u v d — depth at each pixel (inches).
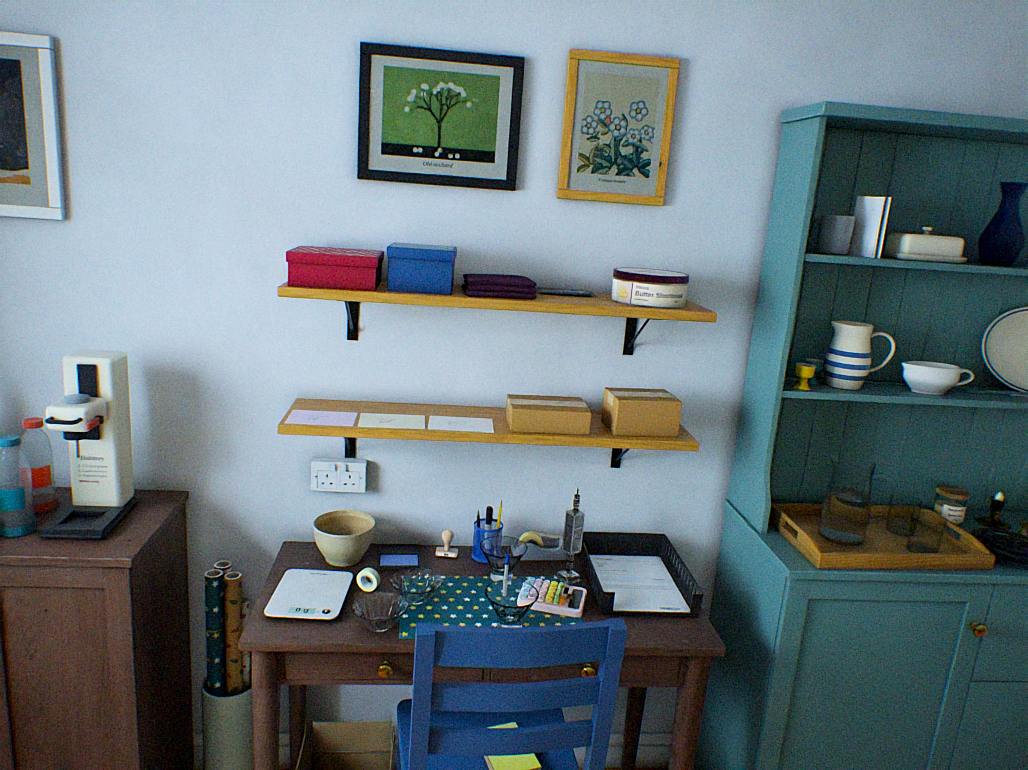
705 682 71.68
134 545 69.24
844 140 78.40
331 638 66.92
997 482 89.84
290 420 73.24
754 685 78.32
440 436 73.55
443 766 69.54
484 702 58.43
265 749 69.36
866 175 79.49
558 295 77.30
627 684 71.71
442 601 74.28
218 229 76.43
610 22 74.94
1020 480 90.05
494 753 60.19
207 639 80.62
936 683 76.75
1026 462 89.53
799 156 74.14
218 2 71.46
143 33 71.53
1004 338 84.68
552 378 83.34
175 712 82.29
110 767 72.54
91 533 69.26
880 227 74.82
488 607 73.82
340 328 79.95
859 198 77.04
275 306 78.80
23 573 66.74
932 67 78.77
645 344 83.33
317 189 76.34
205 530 84.08
